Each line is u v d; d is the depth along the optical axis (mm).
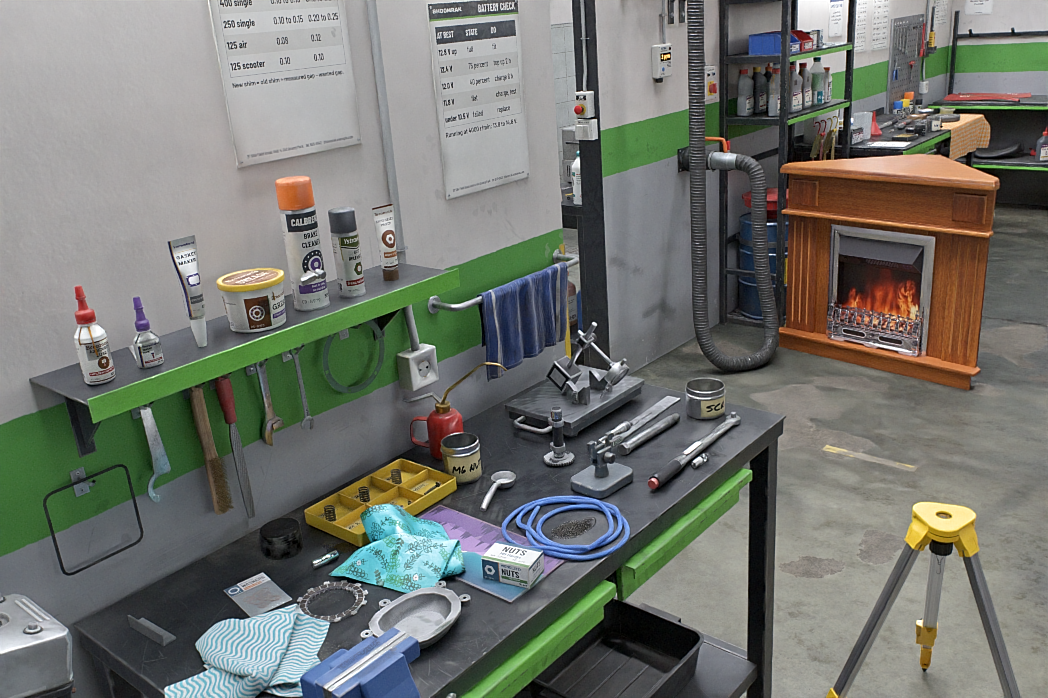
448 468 1990
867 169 4423
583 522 1815
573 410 2193
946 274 4316
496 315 2213
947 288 4316
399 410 2148
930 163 4450
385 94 1931
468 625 1539
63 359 1542
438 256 2158
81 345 1427
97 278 1562
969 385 4316
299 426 1937
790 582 3035
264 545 1767
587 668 2437
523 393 2439
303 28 1775
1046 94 7275
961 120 6183
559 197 2458
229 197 1723
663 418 2234
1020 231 6841
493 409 2357
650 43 4434
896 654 2677
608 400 2233
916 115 6404
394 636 1323
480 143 2192
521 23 2234
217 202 1706
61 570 1573
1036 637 2702
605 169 4335
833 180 4574
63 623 1621
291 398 1909
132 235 1595
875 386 4438
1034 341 4825
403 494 1950
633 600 3005
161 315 1660
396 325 2095
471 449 1975
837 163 4623
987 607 2082
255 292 1614
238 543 1836
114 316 1595
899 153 5360
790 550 3206
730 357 4694
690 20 4175
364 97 1918
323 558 1734
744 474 2053
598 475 1935
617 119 4338
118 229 1574
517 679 1570
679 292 5034
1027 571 2999
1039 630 2729
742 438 2105
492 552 1655
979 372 4309
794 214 4737
